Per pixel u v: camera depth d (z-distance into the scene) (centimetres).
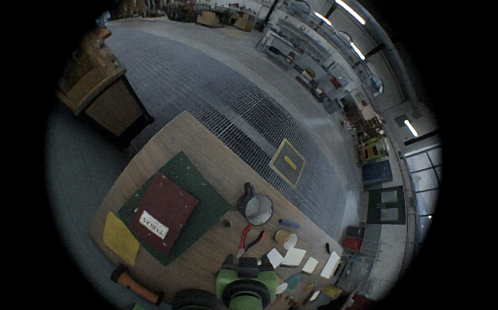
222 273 9.9
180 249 18.7
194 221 22.6
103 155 42.4
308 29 199.6
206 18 208.4
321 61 290.0
